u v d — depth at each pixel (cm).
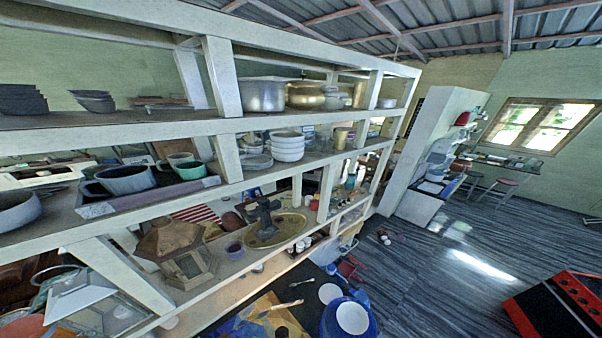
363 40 319.7
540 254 236.8
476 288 190.9
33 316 53.3
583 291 121.7
